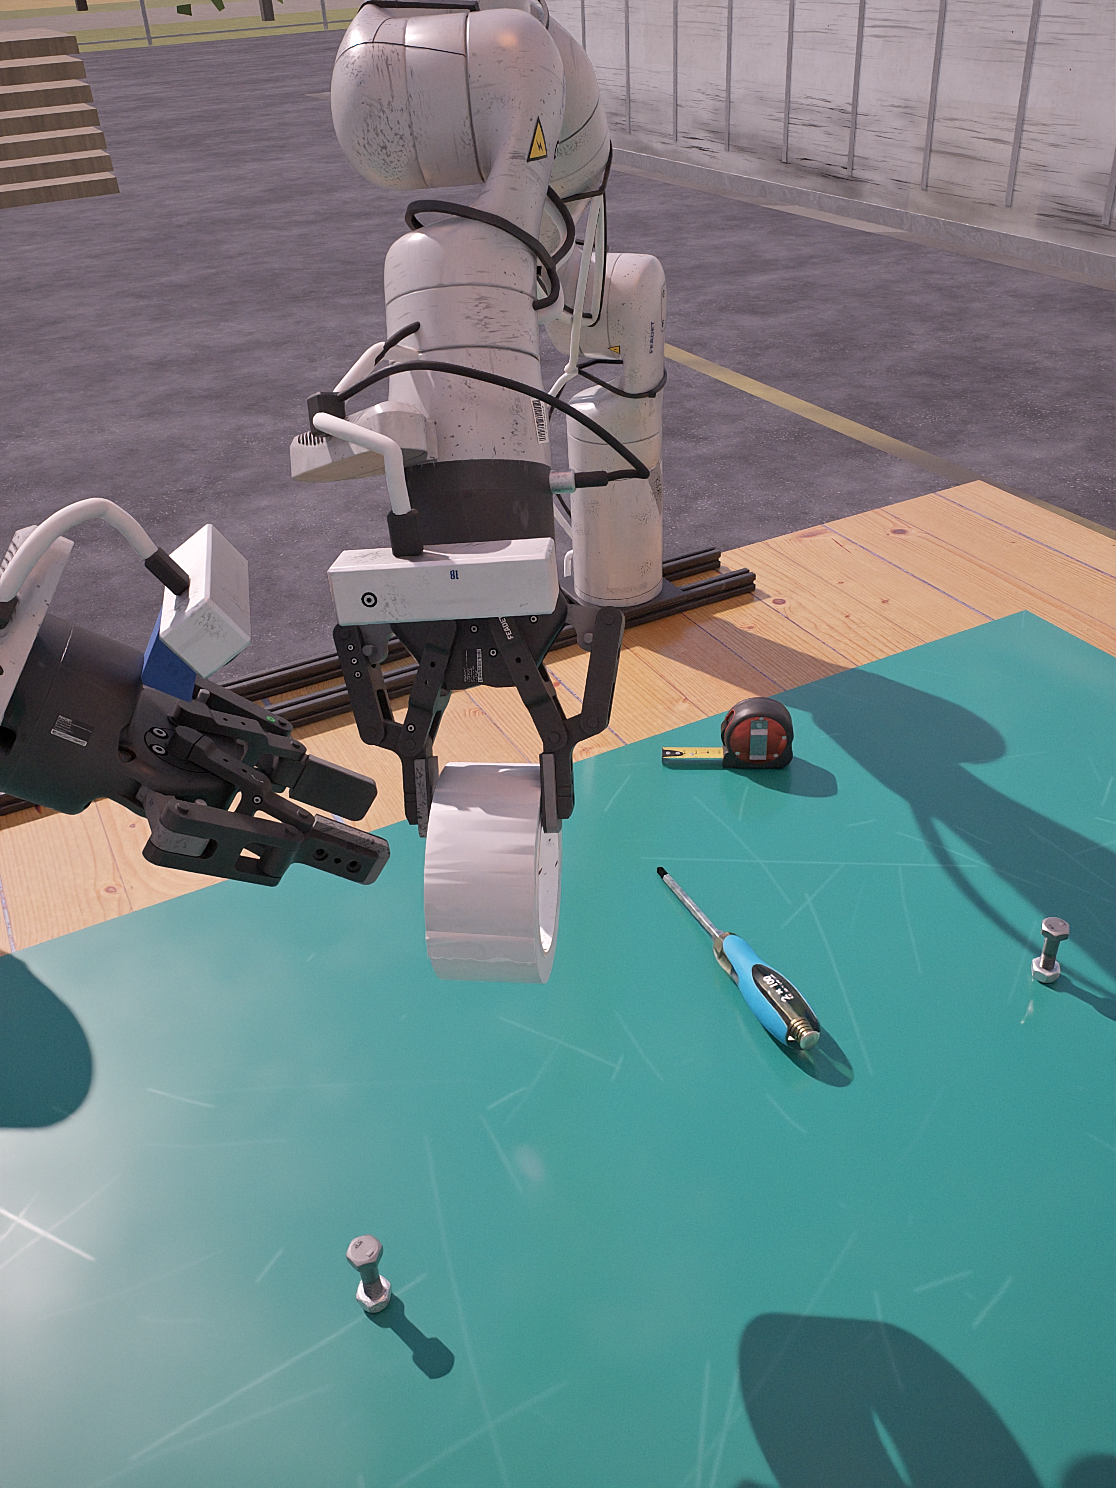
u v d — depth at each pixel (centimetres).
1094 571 131.8
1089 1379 60.4
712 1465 57.9
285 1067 79.4
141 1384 62.5
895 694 113.1
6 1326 65.4
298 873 95.7
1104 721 107.9
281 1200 71.1
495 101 52.9
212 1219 70.3
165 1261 68.2
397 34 53.2
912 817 97.9
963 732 107.5
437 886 55.4
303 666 118.7
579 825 99.1
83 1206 71.4
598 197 95.3
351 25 54.5
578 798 102.1
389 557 49.8
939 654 118.7
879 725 109.0
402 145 54.3
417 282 53.8
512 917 55.3
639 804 101.0
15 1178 73.3
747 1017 81.1
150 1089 78.4
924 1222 68.0
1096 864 92.2
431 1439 59.5
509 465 54.1
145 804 49.4
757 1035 79.8
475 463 53.6
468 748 109.2
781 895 91.0
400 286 54.4
